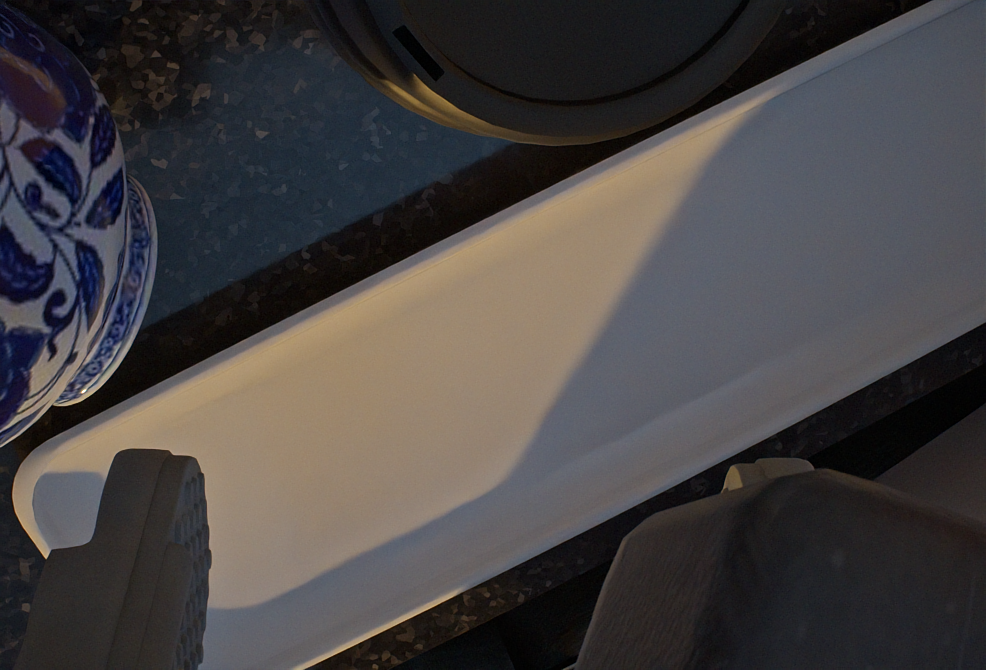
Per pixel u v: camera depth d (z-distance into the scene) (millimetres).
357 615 340
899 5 318
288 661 339
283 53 292
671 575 58
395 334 317
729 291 331
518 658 408
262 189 303
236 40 288
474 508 340
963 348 361
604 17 189
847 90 317
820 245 332
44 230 225
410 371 321
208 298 310
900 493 52
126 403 302
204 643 338
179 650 198
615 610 65
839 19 316
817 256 333
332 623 340
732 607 50
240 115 295
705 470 358
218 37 287
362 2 178
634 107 193
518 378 328
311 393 318
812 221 329
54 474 308
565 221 313
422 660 656
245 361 306
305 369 315
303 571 337
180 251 304
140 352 312
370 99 300
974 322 342
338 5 185
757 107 309
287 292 314
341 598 340
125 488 202
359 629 339
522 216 304
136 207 262
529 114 189
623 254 321
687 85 194
